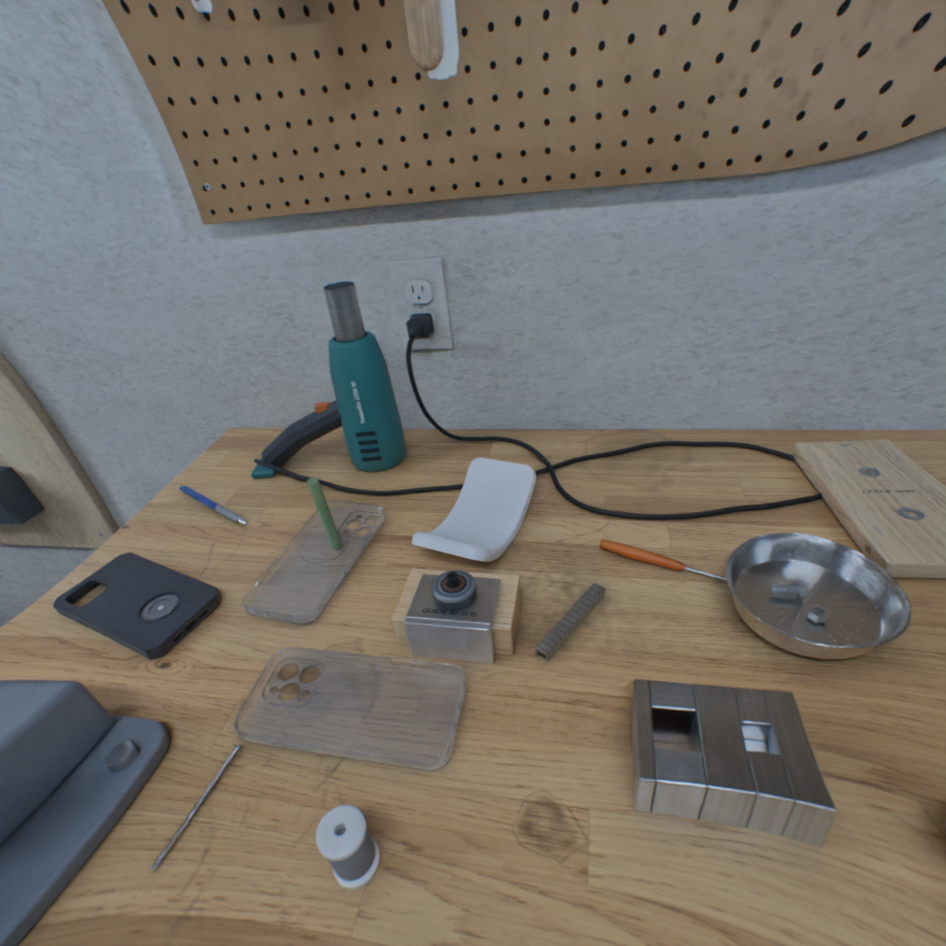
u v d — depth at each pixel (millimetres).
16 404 905
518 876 315
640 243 609
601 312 660
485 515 579
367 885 319
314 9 530
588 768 363
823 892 303
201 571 571
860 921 298
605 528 561
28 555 1189
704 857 314
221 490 700
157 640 477
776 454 634
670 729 362
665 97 513
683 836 323
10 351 868
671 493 599
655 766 321
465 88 537
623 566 514
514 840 331
